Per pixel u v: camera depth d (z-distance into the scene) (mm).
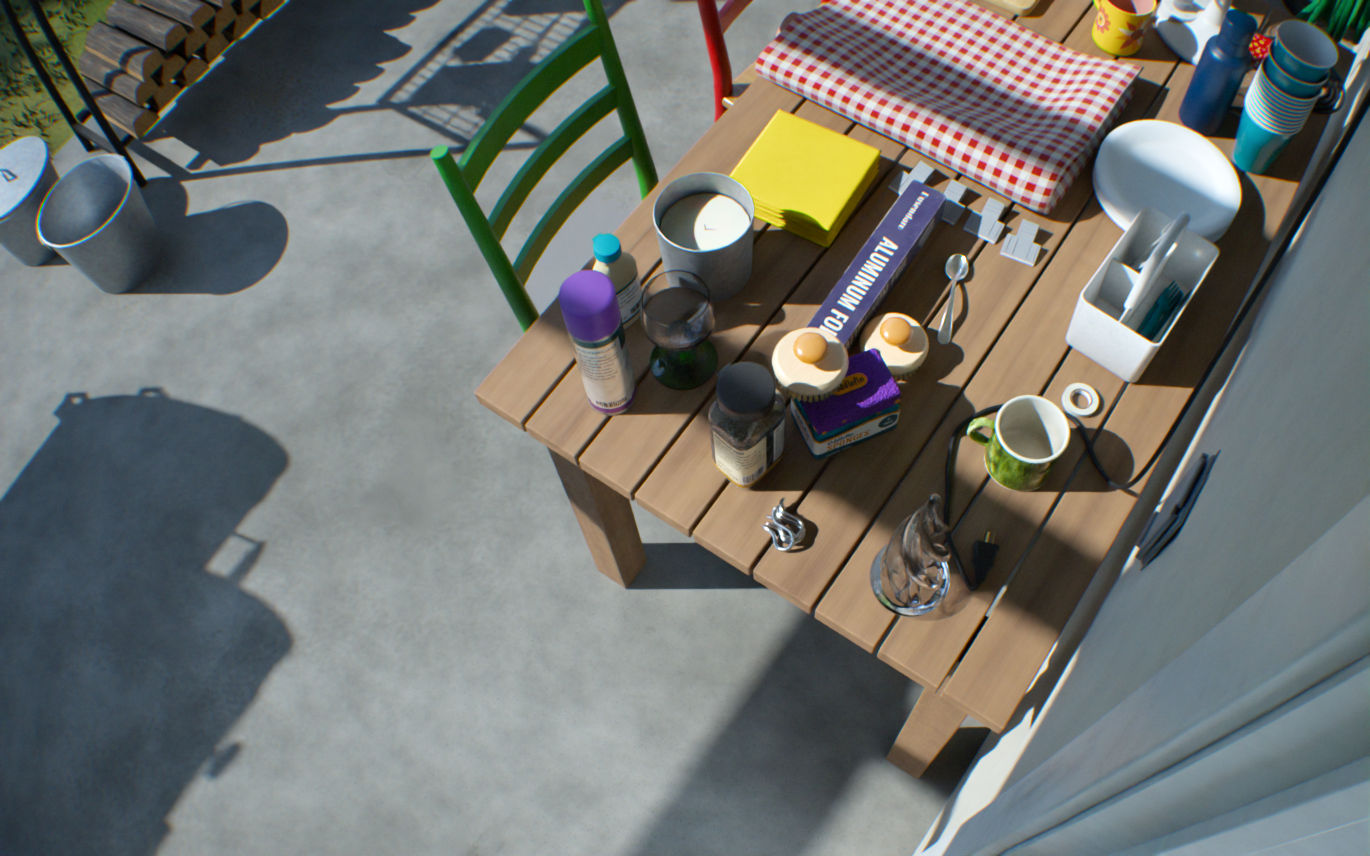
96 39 2375
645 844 1952
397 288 2407
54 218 2293
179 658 2096
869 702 2039
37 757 2018
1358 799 353
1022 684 1283
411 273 2421
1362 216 873
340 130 2599
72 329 2412
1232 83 1473
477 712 2048
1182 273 1459
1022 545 1347
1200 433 1379
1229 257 1503
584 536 1974
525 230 2455
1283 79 1360
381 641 2103
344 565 2163
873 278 1429
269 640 2108
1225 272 1493
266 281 2432
